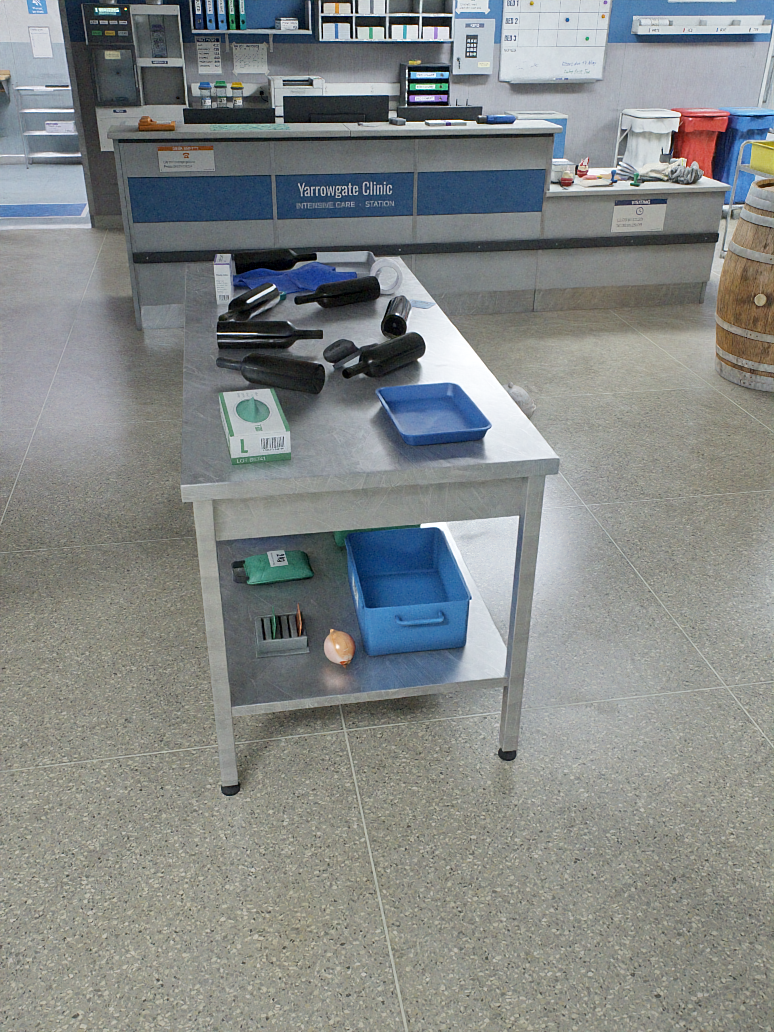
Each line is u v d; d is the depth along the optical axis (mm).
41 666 2741
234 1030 1784
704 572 3221
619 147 8401
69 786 2327
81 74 7381
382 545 2641
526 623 2207
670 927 1989
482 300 5821
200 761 2405
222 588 2625
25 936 1959
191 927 1978
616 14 7864
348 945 1943
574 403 4568
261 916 2002
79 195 9197
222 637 2072
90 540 3378
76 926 1980
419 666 2324
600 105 8196
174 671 2724
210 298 3010
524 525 2071
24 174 10214
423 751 2442
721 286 4747
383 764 2399
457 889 2066
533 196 5534
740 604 3052
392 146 5256
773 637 2896
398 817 2245
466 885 2076
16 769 2378
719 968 1907
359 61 7685
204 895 2048
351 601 2573
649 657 2801
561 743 2473
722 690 2670
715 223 5819
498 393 2302
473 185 5440
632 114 7936
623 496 3712
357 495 2003
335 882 2080
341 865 2120
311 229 5397
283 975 1883
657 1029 1794
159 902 2032
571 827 2223
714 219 5805
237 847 2163
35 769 2377
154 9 6931
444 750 2446
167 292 5426
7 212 8412
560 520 3536
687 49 8102
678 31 7886
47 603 3026
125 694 2633
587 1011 1823
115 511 3570
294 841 2179
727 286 4673
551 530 3468
